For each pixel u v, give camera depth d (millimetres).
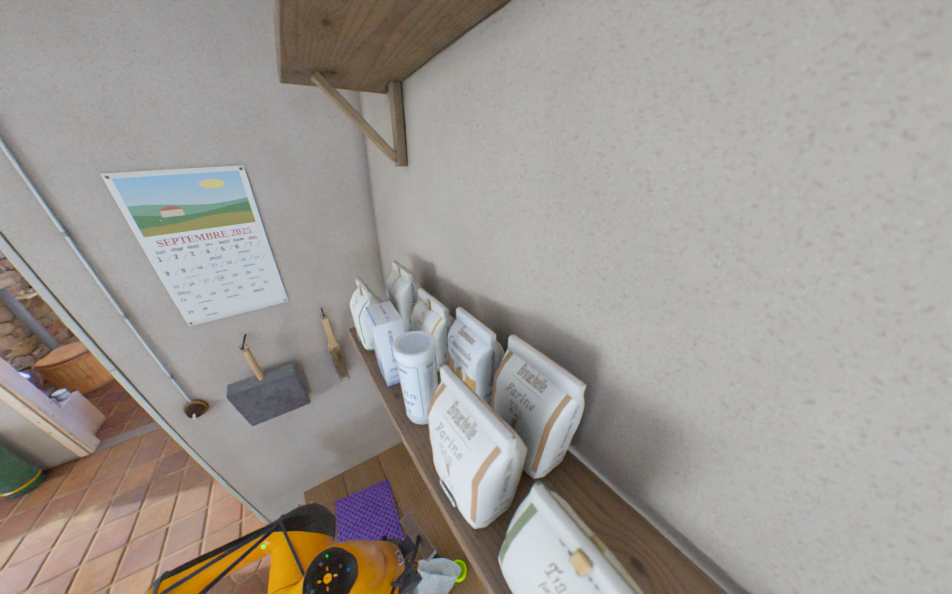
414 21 280
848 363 132
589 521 274
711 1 135
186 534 1271
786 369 158
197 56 493
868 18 95
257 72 564
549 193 291
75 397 1722
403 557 423
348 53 352
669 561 234
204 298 690
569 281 306
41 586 1011
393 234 784
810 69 114
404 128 536
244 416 826
